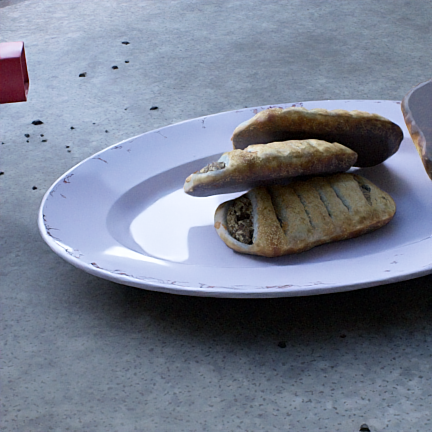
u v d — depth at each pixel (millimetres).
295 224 694
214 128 857
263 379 593
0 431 556
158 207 773
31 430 557
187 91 1018
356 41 1142
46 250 740
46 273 710
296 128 752
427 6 1263
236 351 619
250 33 1181
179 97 1004
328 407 567
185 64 1091
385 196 739
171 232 737
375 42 1138
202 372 601
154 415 566
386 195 750
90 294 684
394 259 662
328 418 558
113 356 619
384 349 614
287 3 1289
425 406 563
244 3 1295
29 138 927
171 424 559
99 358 618
